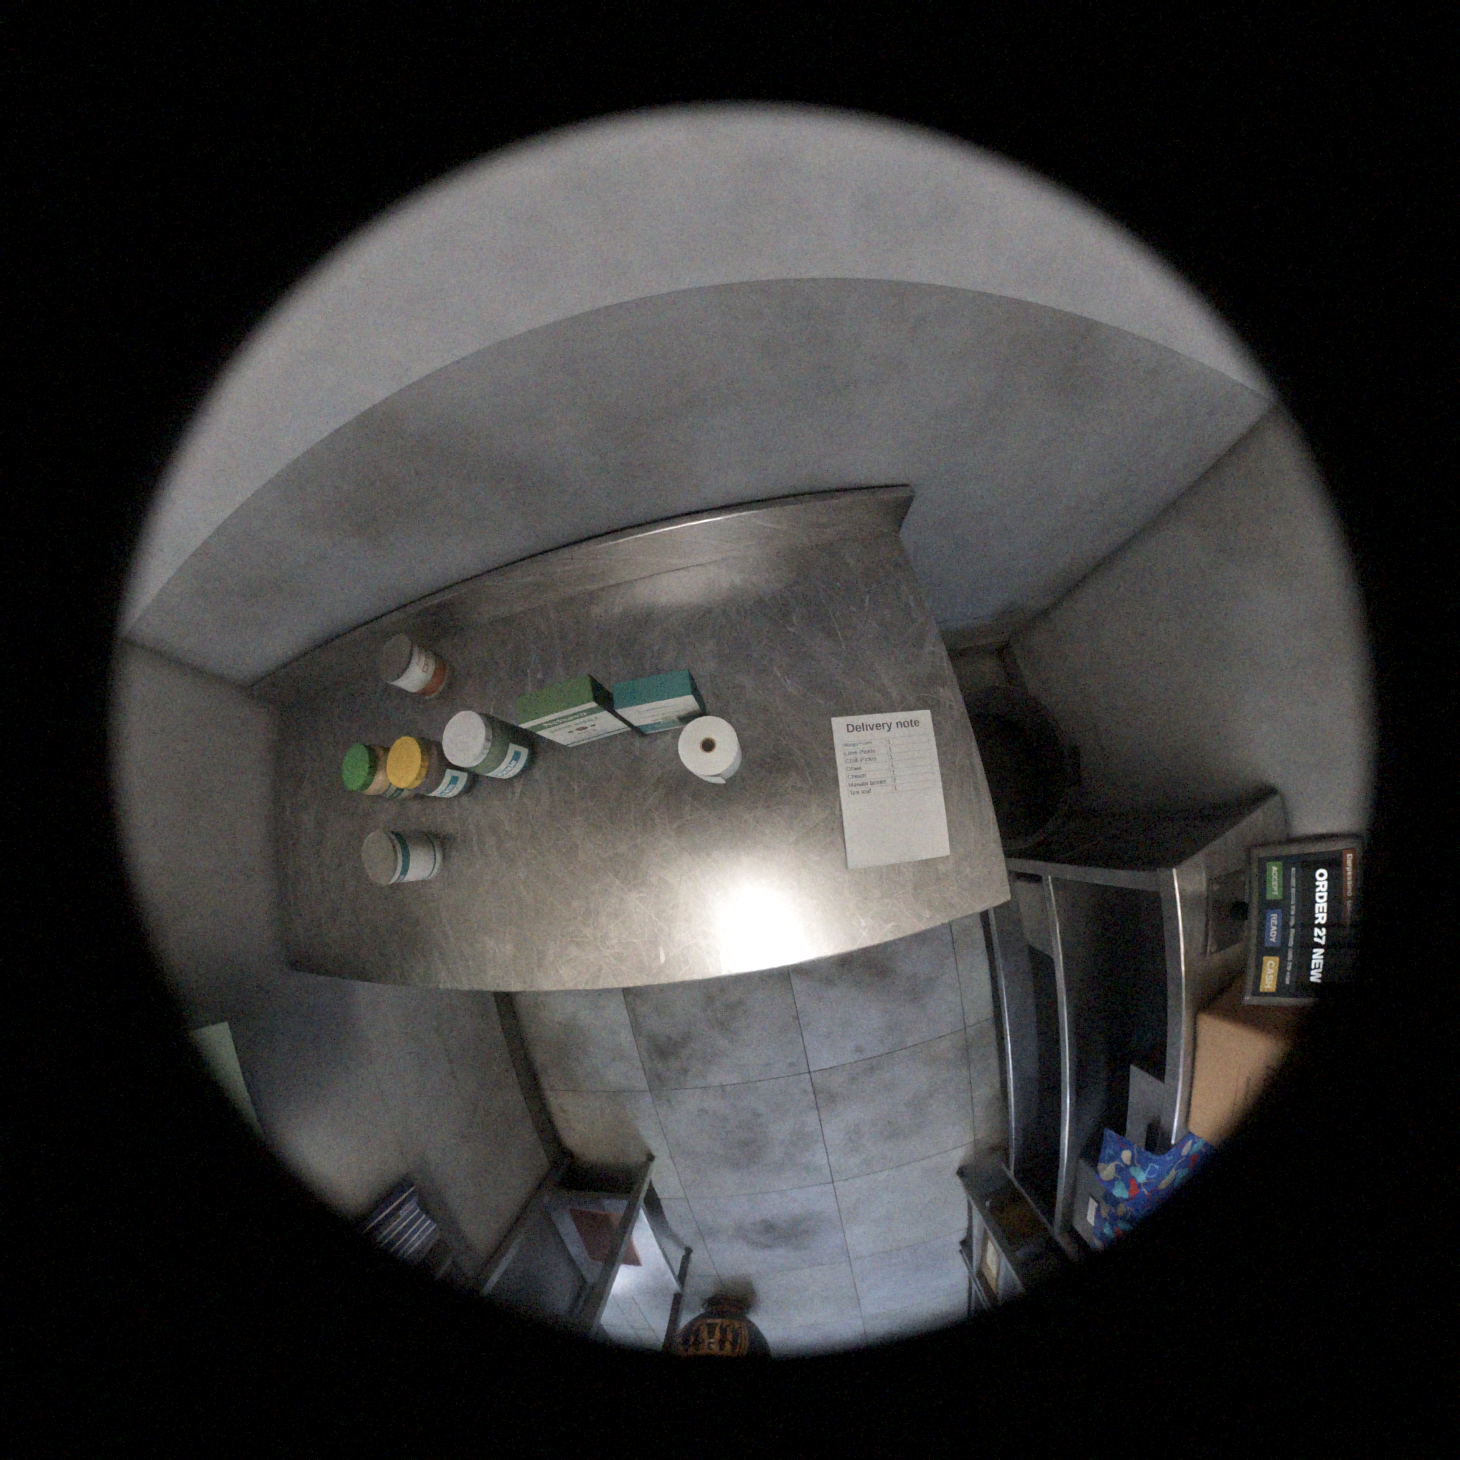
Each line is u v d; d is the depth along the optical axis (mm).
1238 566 444
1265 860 299
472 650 607
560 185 123
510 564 536
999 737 1176
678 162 125
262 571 331
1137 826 750
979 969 1179
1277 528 334
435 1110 678
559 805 539
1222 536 460
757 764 540
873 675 561
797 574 604
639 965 484
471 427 307
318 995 531
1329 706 302
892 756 529
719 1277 854
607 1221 779
